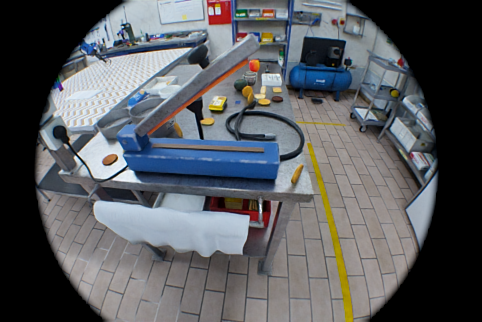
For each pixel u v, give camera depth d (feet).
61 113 2.906
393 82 6.636
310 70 8.200
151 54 6.052
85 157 1.841
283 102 2.581
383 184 4.870
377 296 2.877
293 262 3.543
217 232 1.464
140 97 2.583
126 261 3.607
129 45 7.336
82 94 3.446
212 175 1.533
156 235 1.713
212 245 1.748
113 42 8.844
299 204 4.544
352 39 7.730
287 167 1.621
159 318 2.857
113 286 3.216
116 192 4.062
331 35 7.805
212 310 2.977
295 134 1.989
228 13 7.662
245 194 1.495
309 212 4.365
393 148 6.043
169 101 1.161
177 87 2.675
